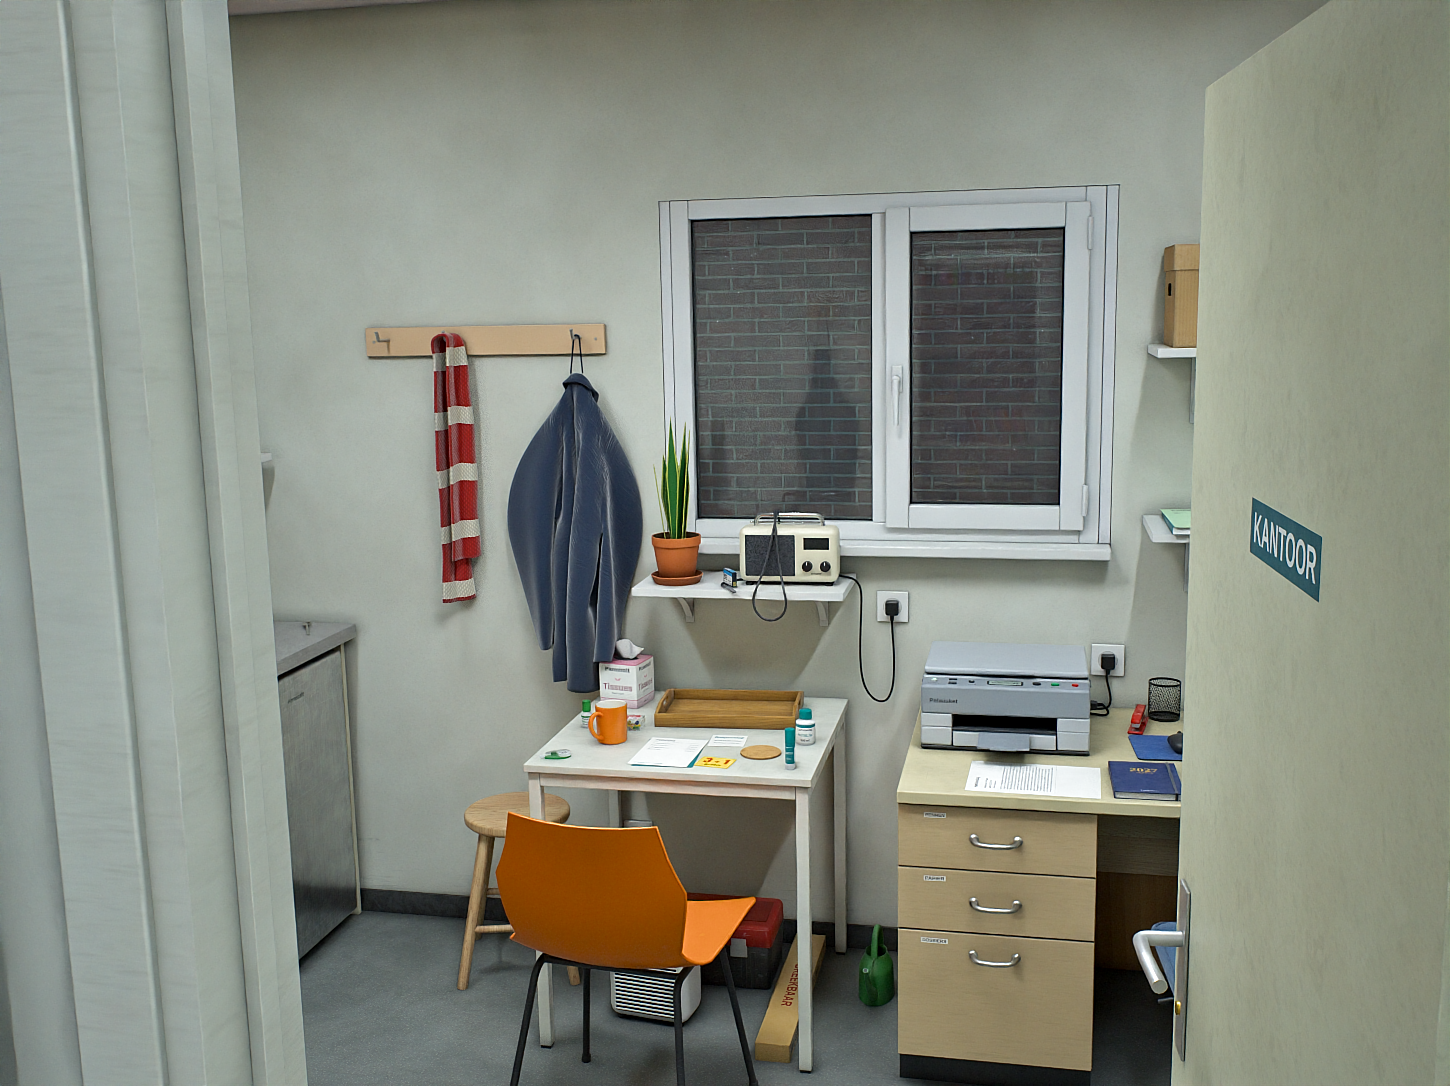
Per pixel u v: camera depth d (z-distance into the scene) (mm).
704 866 4106
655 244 3834
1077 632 3768
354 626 4189
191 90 896
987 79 3585
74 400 876
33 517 896
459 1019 3681
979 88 3593
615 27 3761
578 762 3411
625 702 3572
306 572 4220
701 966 3831
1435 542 912
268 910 1003
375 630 4204
